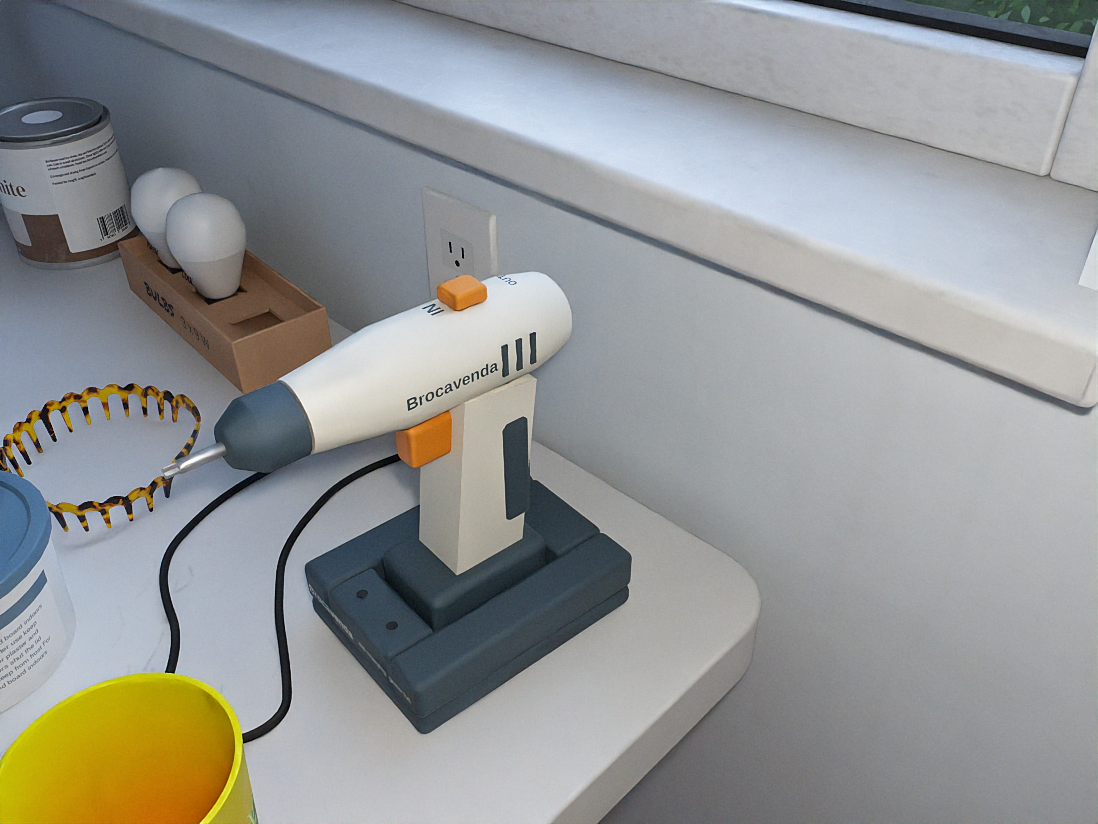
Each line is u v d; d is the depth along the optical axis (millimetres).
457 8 709
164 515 609
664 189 471
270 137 786
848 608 559
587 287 597
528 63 629
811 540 556
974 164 491
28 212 840
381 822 442
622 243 560
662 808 811
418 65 627
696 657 518
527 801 451
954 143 498
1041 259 408
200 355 758
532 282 451
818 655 594
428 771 463
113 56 927
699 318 543
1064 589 455
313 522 604
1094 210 446
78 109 861
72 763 354
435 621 489
